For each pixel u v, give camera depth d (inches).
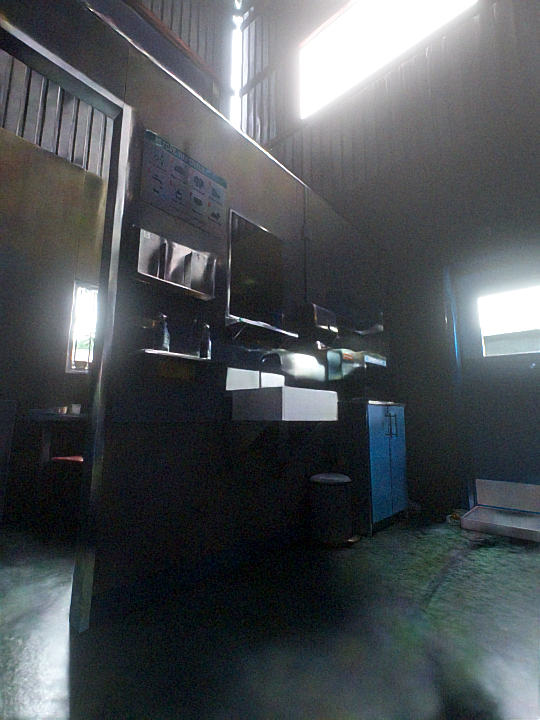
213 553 65.54
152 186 64.22
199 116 75.01
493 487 115.05
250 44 233.15
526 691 37.63
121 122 61.12
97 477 51.61
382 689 37.85
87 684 38.43
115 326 56.34
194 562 62.07
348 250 119.74
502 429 115.53
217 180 76.75
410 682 38.87
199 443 65.89
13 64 136.13
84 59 57.35
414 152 146.59
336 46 181.95
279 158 199.59
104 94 59.04
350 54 175.21
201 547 63.75
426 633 47.83
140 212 61.94
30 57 52.71
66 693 37.16
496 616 52.04
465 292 128.22
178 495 61.43
